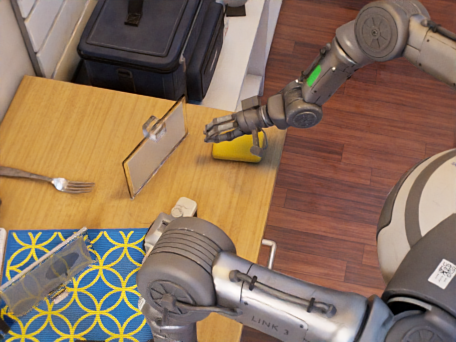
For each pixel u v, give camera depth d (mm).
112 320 1113
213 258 686
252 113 1144
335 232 2089
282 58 2439
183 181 1252
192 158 1277
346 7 2571
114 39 1418
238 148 1262
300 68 2416
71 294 1135
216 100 1644
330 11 2559
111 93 1354
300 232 2089
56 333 1100
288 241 2073
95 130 1308
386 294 707
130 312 1120
